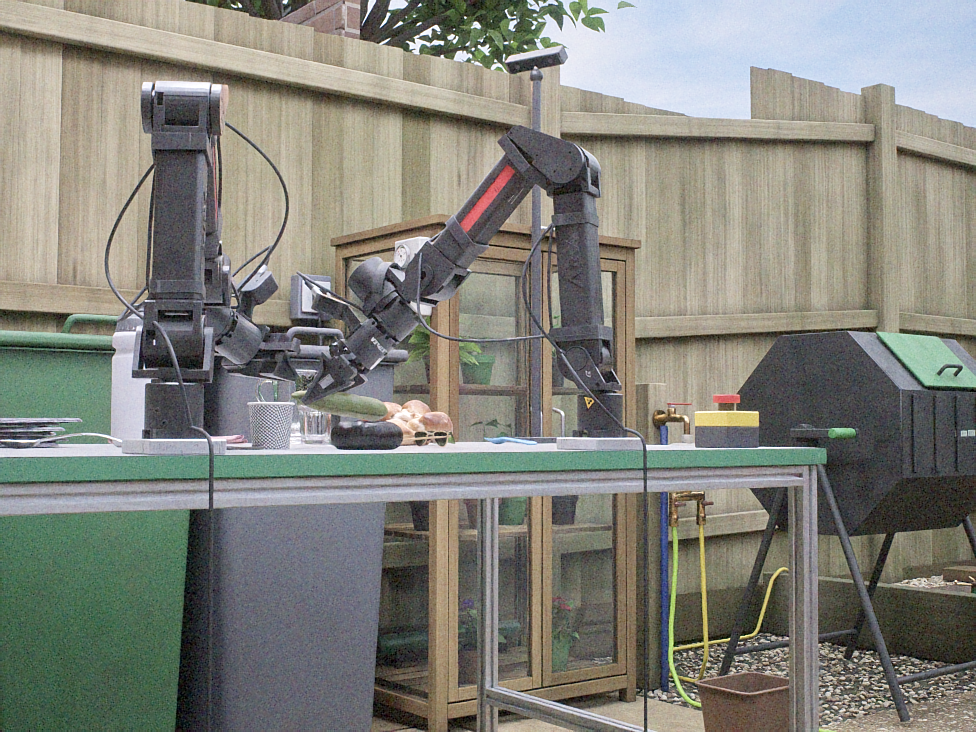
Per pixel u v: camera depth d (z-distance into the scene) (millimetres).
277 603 2641
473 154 3771
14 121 2923
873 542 4924
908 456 3123
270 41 3356
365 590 2777
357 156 3516
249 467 1295
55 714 2349
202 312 1358
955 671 3217
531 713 2331
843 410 3245
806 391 3341
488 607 2464
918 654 3933
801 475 1827
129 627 2440
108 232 3061
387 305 1755
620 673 3277
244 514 2593
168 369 1288
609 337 1667
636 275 4181
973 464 3307
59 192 2991
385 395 2808
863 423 3194
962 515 3484
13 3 2887
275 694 2639
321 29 3623
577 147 1637
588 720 2197
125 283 3079
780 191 4673
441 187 3694
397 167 3595
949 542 5284
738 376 4479
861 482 3193
